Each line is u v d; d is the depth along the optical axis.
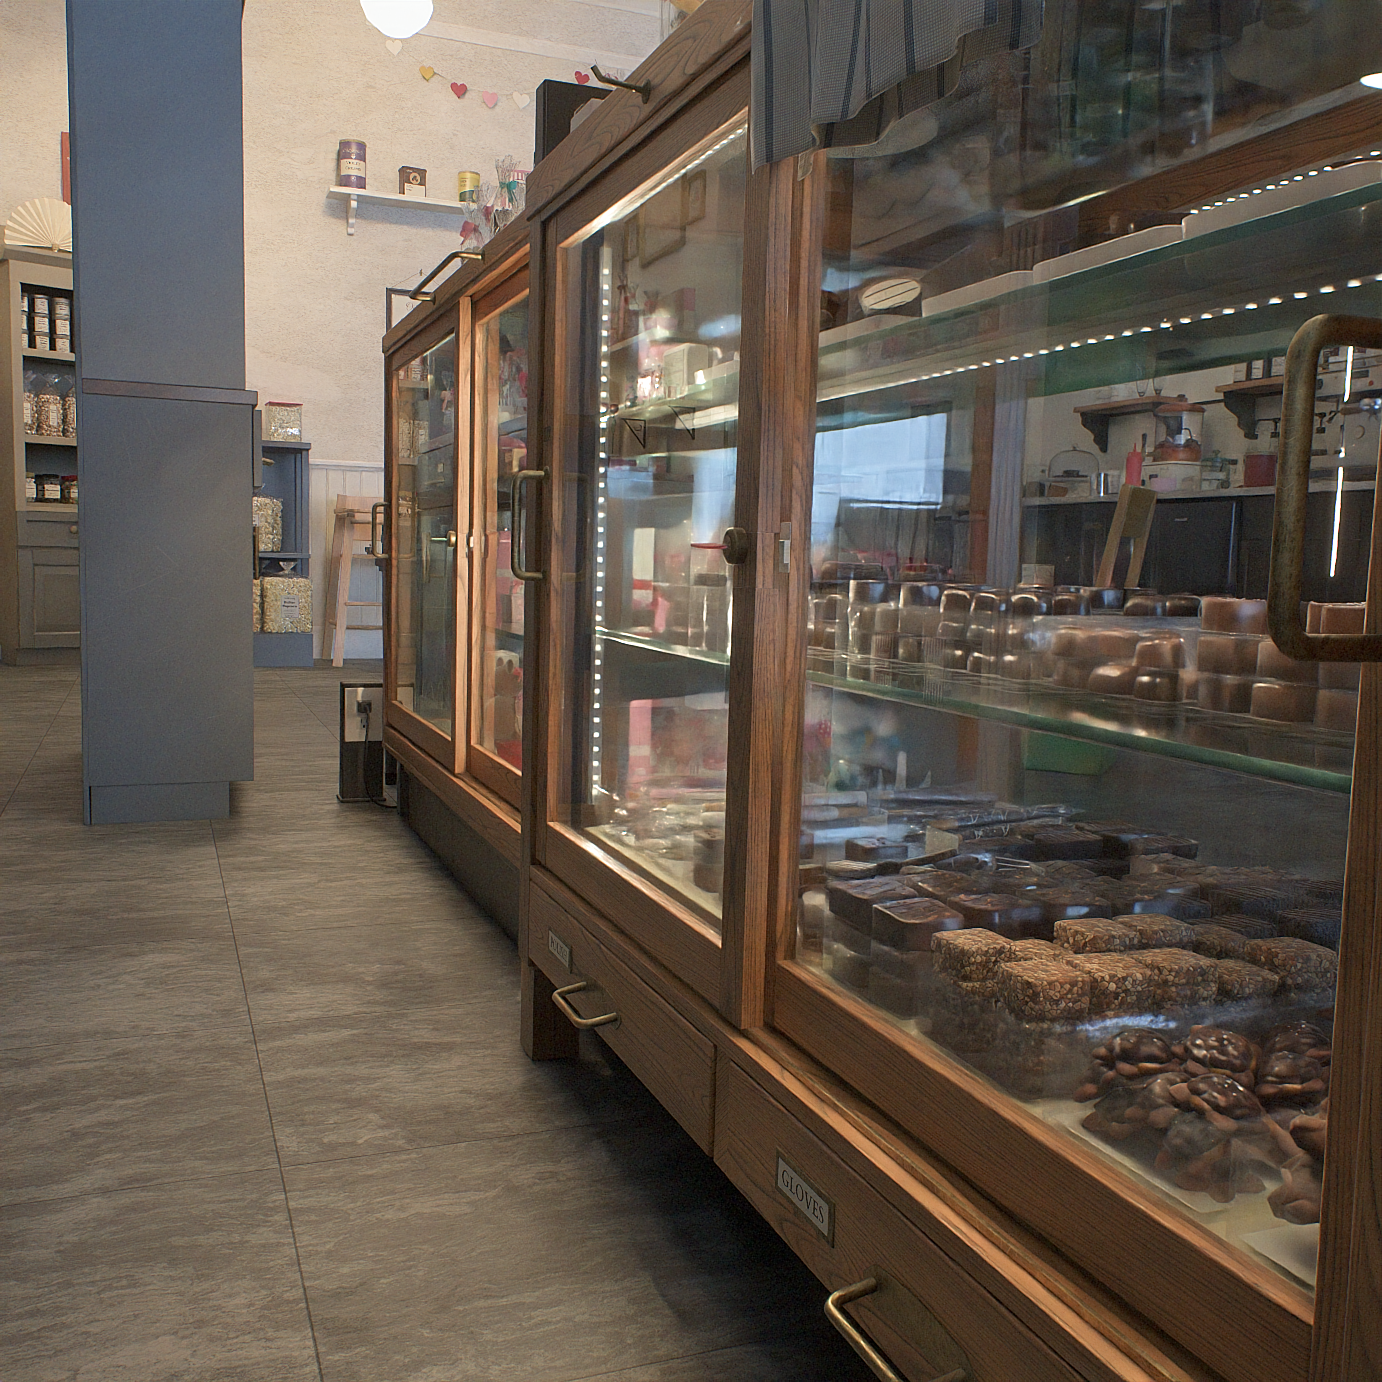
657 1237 1.166
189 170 2.729
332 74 6.833
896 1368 0.989
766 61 0.781
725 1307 1.061
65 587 6.244
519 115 7.193
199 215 2.744
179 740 2.832
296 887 2.322
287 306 6.865
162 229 2.722
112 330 2.707
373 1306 1.049
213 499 2.808
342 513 6.914
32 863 2.445
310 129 6.821
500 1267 1.111
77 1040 1.589
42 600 6.186
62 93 6.408
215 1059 1.540
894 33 0.643
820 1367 0.987
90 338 2.694
